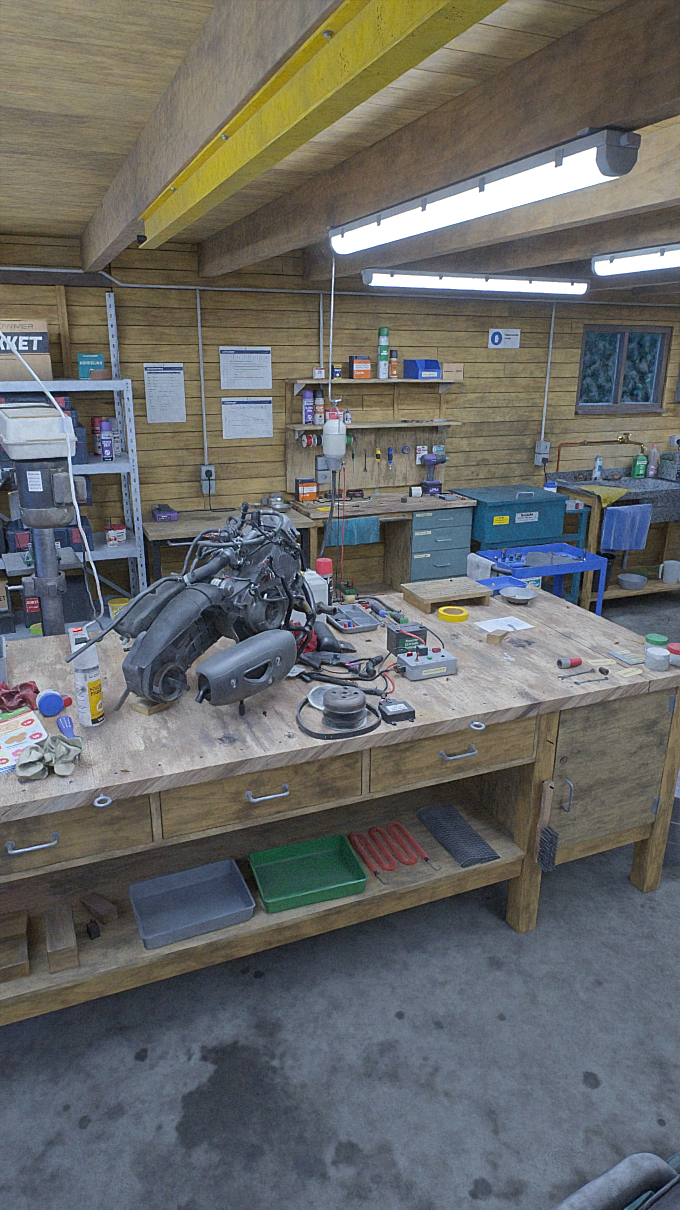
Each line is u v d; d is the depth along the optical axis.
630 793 2.432
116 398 4.105
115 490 4.314
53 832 1.714
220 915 2.001
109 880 2.203
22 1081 1.931
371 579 5.073
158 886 2.148
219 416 4.366
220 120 1.267
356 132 1.942
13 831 1.679
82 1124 1.825
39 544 2.535
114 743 1.883
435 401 4.858
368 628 2.636
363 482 4.810
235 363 4.303
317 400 4.428
